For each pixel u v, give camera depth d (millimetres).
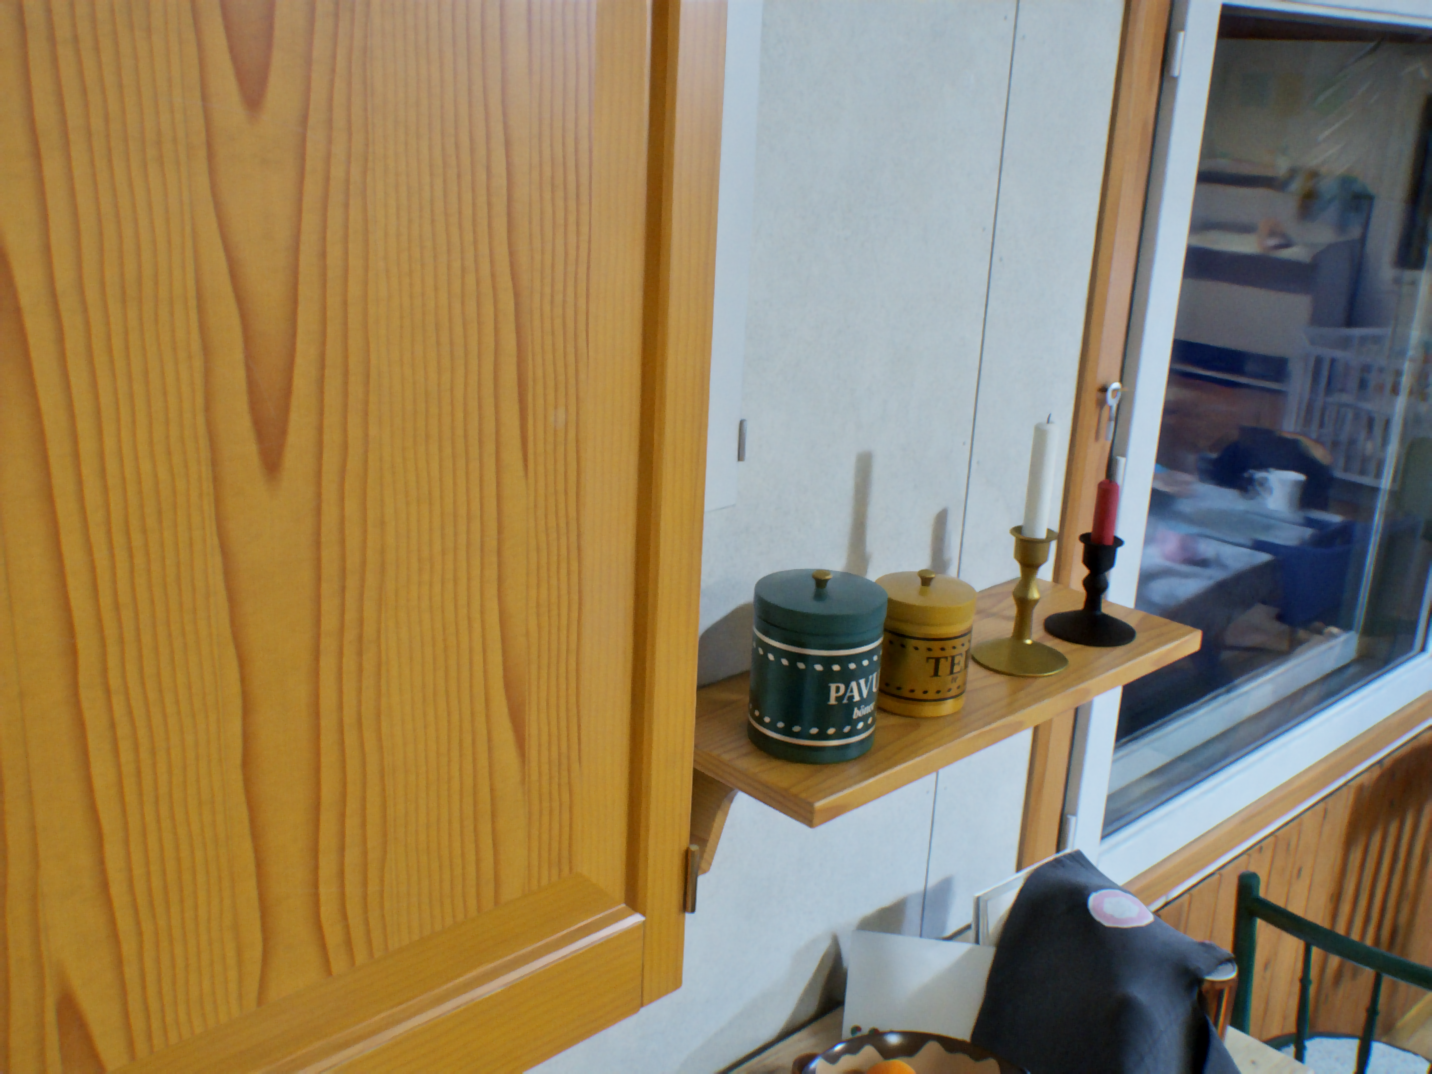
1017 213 1443
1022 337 1504
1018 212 1444
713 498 1036
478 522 676
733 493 1049
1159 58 1519
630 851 816
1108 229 1544
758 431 1266
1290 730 2264
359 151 586
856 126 1252
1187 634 1469
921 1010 1496
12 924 569
